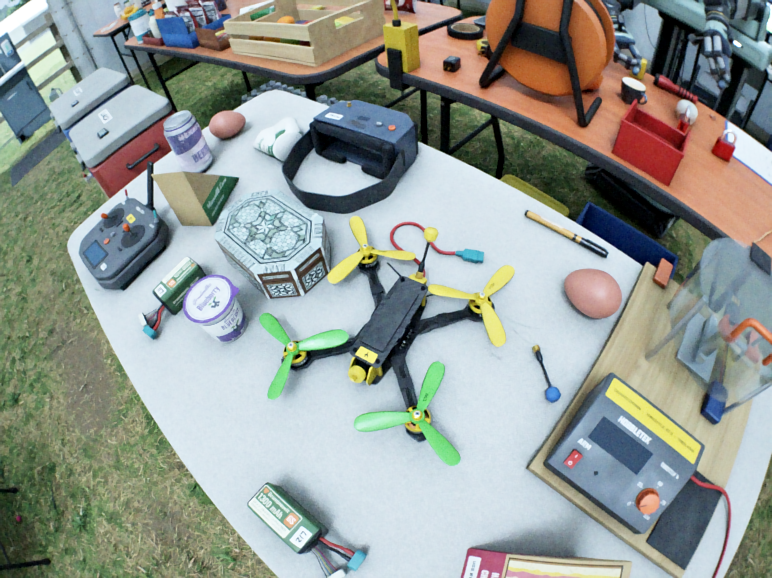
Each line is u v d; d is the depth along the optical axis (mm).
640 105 708
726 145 560
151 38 1361
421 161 636
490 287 450
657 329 408
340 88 2247
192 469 407
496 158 1721
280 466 402
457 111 1969
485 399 415
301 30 822
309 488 386
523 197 568
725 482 287
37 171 2521
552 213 546
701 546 267
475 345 451
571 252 504
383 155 566
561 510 336
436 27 1035
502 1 570
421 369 444
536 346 429
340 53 932
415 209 577
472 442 392
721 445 312
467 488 367
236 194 650
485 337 455
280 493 352
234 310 459
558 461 334
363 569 334
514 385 419
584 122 644
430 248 534
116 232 584
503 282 454
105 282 545
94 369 1366
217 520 1029
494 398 415
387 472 387
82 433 1217
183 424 439
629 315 425
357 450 404
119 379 1329
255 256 488
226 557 952
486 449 386
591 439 322
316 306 507
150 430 1207
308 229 501
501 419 401
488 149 1762
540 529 330
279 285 495
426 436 368
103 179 1097
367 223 572
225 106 2343
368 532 355
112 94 1334
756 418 324
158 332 516
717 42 404
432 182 605
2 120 3075
